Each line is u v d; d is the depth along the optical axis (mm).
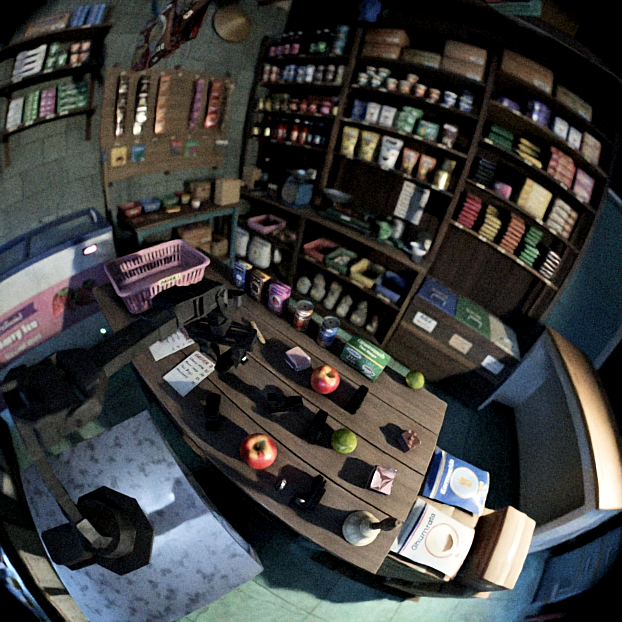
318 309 2120
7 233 724
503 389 1403
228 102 1533
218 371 535
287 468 469
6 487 298
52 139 713
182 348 659
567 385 739
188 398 547
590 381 717
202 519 370
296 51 1300
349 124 1619
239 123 1865
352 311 2004
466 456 1271
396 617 463
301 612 514
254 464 420
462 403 1642
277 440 520
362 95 1424
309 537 353
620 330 808
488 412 1591
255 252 2337
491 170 1065
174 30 324
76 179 1035
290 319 852
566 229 859
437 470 601
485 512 543
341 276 1843
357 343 719
